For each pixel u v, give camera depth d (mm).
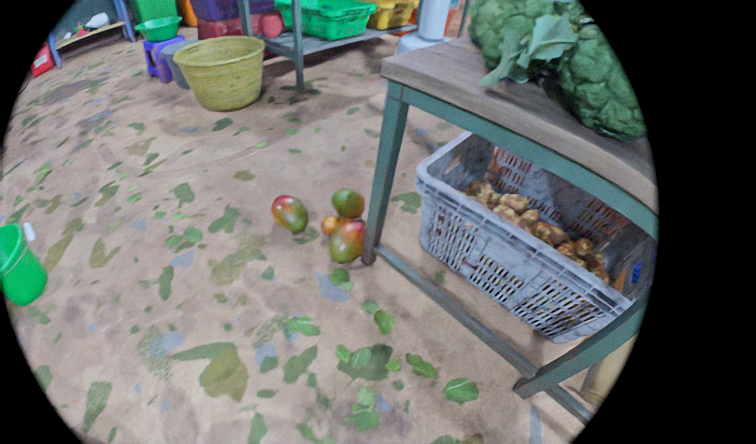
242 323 759
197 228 990
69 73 2281
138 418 588
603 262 696
